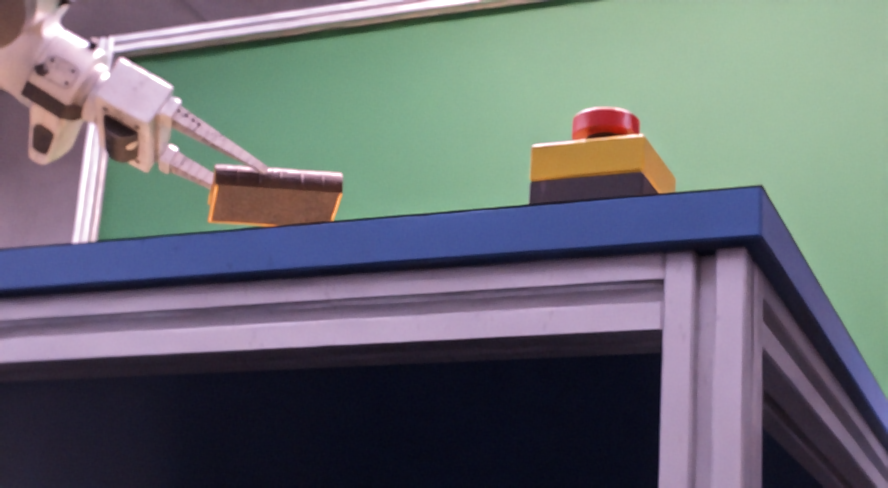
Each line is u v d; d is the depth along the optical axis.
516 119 2.294
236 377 1.074
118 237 2.515
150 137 1.500
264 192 1.506
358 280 0.802
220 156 2.482
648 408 1.109
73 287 0.862
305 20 2.454
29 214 5.930
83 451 1.424
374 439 1.288
